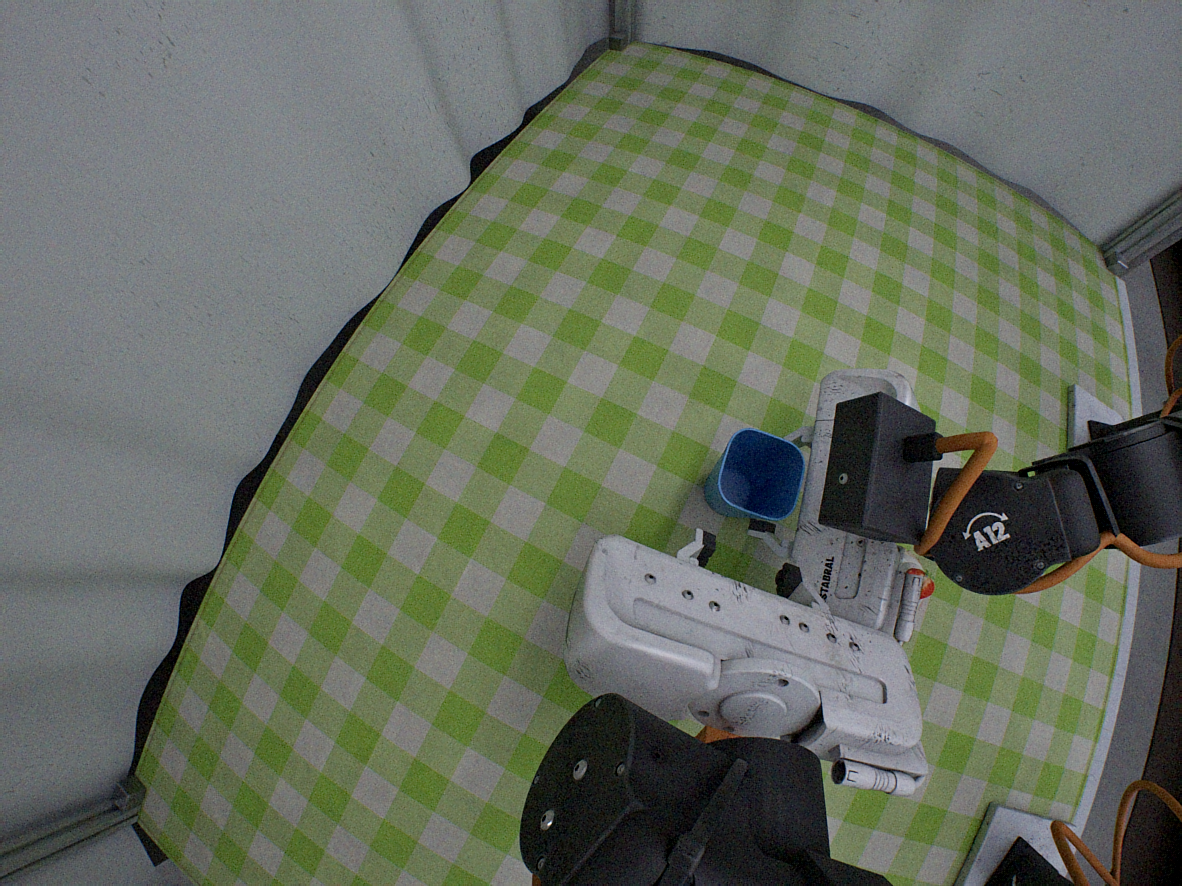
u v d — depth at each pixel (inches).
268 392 15.05
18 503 6.76
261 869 10.51
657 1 21.88
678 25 23.11
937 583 13.77
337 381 16.93
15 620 7.10
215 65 7.39
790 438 12.57
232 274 11.58
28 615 7.54
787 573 9.74
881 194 19.89
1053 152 17.66
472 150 20.75
